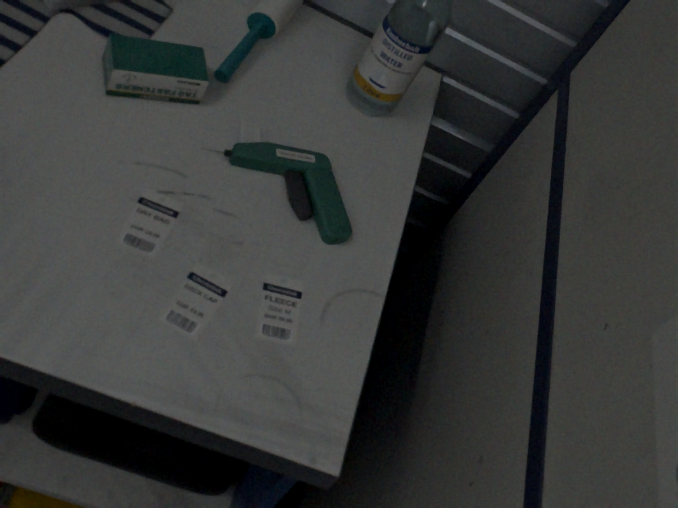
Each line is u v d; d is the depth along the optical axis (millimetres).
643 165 882
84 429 1089
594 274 871
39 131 912
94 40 1029
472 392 1031
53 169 891
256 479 1075
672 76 917
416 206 1567
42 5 1021
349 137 1146
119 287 845
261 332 892
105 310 823
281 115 1108
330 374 903
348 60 1247
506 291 1082
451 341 1191
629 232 842
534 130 1286
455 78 1356
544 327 915
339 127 1148
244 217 975
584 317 847
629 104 991
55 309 799
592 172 1000
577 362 817
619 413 708
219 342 862
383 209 1093
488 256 1213
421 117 1249
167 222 919
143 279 864
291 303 933
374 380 1476
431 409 1138
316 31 1252
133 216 902
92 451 1089
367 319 972
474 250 1287
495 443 904
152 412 787
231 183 997
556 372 849
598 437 721
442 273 1391
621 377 731
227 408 823
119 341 811
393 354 1440
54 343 779
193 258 908
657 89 938
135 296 848
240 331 882
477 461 925
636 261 801
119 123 971
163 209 926
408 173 1159
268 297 923
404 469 1128
